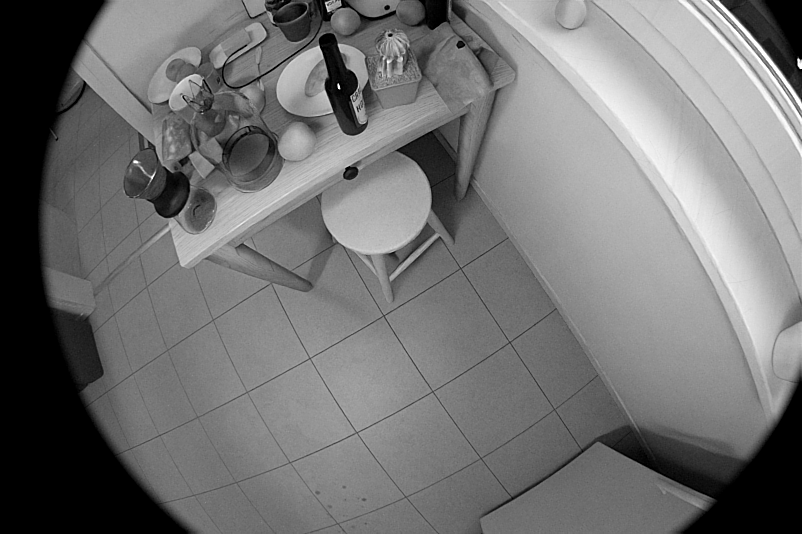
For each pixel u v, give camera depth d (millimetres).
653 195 550
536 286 1294
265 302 1258
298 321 1241
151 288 1249
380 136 632
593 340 1114
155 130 646
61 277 978
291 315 1247
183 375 1141
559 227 956
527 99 759
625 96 368
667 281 614
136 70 624
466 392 1174
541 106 727
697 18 273
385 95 599
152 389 1101
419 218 896
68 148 1509
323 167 612
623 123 356
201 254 567
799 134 227
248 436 1084
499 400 1165
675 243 547
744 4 2236
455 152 1395
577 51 387
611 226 723
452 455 1097
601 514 636
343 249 1328
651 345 769
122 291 1233
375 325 1245
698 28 280
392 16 735
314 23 733
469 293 1285
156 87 645
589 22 408
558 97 656
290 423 1116
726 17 256
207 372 1155
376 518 998
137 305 1219
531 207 1055
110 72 550
